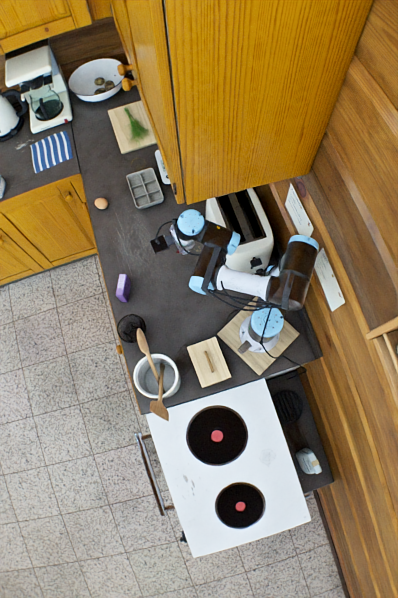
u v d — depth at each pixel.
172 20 0.406
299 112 0.661
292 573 1.842
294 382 1.585
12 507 1.963
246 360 1.253
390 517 0.953
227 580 1.842
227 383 1.251
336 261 0.930
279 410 1.539
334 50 0.517
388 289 0.715
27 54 1.275
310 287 1.156
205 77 0.523
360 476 1.154
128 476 2.020
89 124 1.555
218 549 1.110
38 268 2.137
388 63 0.468
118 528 1.937
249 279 0.914
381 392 0.865
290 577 1.835
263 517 1.136
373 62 0.500
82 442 2.074
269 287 0.888
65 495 1.989
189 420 1.229
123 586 1.836
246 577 1.844
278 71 0.544
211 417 1.222
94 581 1.843
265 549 1.889
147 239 1.394
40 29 1.045
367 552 1.229
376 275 0.747
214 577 1.849
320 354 1.218
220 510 1.139
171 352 1.282
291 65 0.536
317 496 1.885
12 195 1.467
